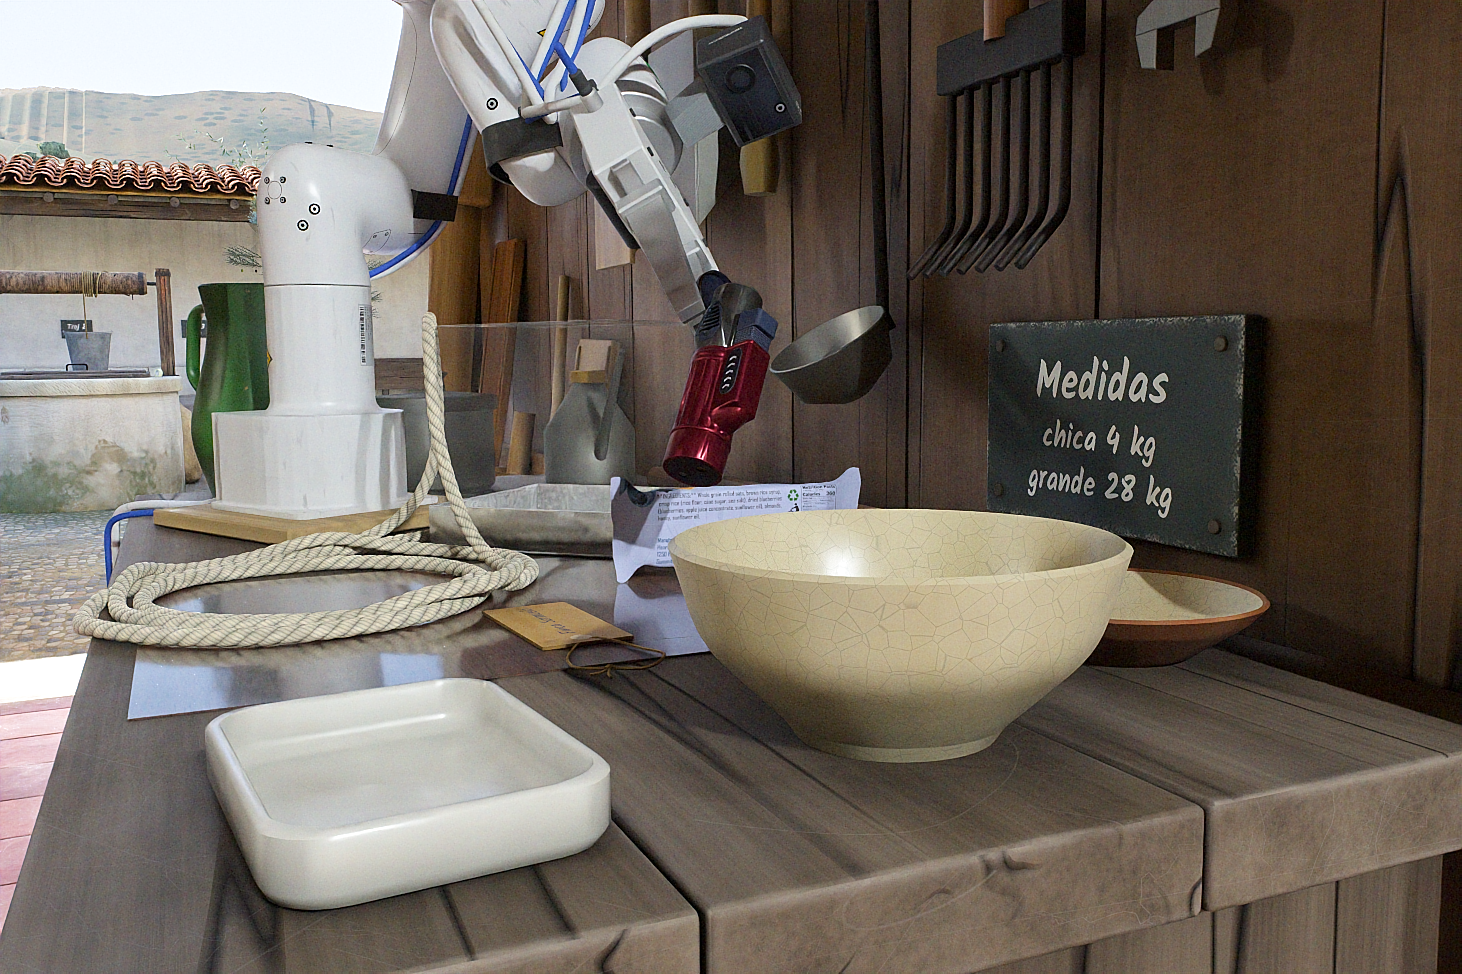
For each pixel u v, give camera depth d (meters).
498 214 1.924
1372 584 0.534
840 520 0.509
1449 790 0.411
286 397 0.945
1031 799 0.374
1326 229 0.545
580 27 0.831
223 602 0.675
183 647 0.573
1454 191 0.490
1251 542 0.587
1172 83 0.624
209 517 0.926
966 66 0.726
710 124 0.801
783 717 0.425
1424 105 0.500
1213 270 0.606
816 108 0.966
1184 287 0.624
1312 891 0.425
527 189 0.853
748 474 1.121
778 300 1.046
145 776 0.402
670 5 1.231
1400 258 0.513
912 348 0.859
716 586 0.391
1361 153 0.527
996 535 0.492
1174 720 0.450
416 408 1.153
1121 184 0.661
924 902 0.328
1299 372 0.563
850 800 0.374
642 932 0.296
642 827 0.355
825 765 0.406
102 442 7.735
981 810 0.365
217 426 0.969
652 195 0.708
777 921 0.311
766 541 0.494
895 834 0.348
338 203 0.936
